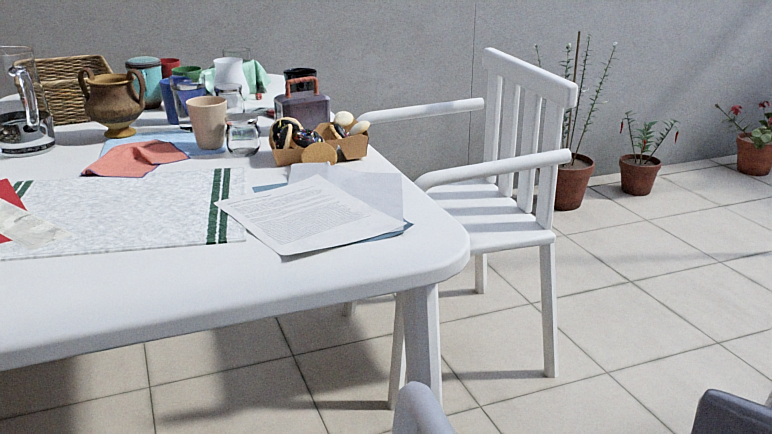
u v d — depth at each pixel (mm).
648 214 2981
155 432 1760
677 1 3170
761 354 2062
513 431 1763
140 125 1681
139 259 1053
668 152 3500
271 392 1903
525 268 2544
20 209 1210
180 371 1988
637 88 3276
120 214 1194
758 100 3588
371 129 2862
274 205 1235
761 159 3339
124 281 993
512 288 2413
